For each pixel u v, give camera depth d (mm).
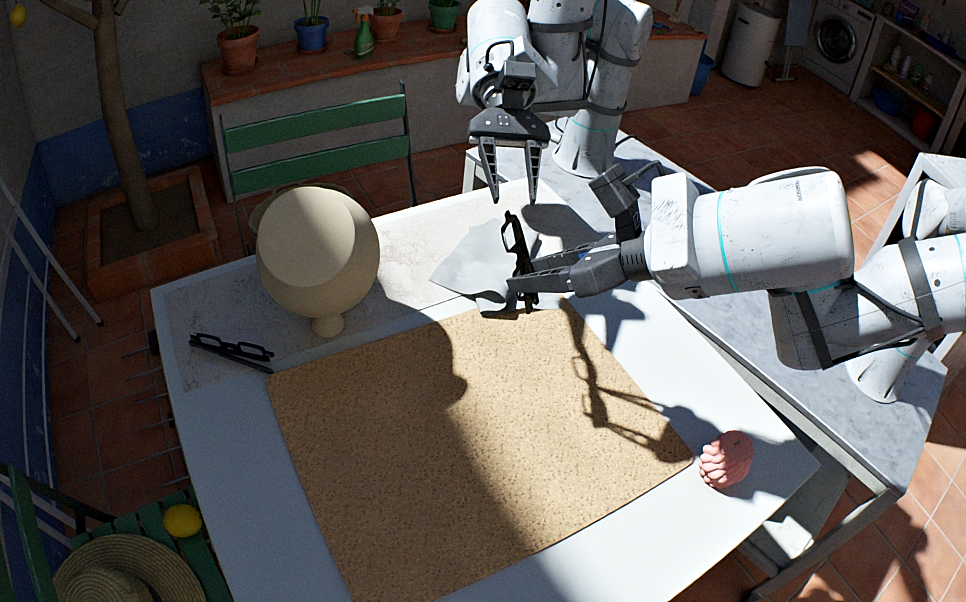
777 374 952
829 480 1273
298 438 699
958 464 1548
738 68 3681
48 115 1758
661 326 926
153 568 738
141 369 1537
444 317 890
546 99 938
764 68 3661
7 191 1125
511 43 734
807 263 444
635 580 610
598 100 1212
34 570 485
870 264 515
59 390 1407
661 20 3085
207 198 2007
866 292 493
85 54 1720
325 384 767
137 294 1753
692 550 642
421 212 1071
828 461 1318
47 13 1490
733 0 3593
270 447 687
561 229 1077
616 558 631
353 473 675
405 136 1326
